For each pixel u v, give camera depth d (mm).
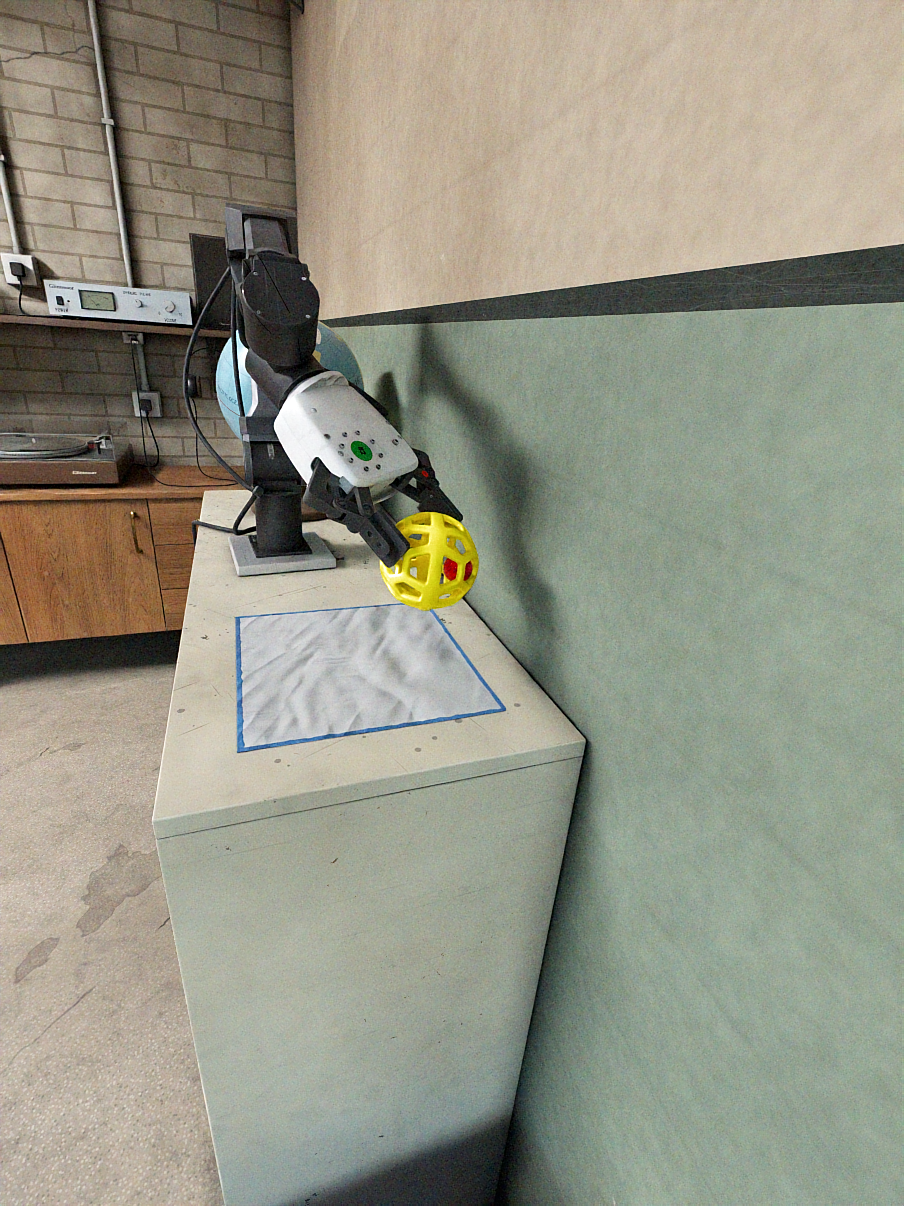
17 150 1785
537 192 504
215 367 2075
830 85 259
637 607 418
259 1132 556
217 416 2270
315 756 445
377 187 1009
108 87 1797
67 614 1949
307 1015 510
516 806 492
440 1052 608
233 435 2317
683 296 353
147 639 2419
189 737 456
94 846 1446
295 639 614
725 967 362
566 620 513
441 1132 679
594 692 480
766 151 292
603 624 460
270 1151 575
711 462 342
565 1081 585
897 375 242
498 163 570
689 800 382
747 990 347
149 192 1930
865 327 253
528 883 541
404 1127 645
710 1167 390
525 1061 680
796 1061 317
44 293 1944
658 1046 434
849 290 258
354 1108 595
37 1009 1096
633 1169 479
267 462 758
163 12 1772
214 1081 503
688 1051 402
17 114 1754
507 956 578
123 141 1858
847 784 277
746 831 338
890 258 241
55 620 1944
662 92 356
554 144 473
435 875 492
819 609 284
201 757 436
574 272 460
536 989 622
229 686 525
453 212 689
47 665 2186
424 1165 698
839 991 289
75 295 1745
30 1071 1005
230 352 899
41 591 1893
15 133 1769
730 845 351
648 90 367
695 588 362
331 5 1255
